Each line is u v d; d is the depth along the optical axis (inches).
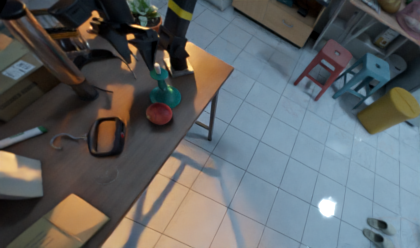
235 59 70.97
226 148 55.11
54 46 16.00
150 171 20.59
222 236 45.43
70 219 16.75
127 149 20.79
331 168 63.82
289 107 69.32
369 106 75.28
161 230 42.23
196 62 28.69
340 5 73.44
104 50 23.47
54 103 20.56
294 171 58.93
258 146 58.64
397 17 60.28
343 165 65.97
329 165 64.08
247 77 69.06
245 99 64.60
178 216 44.33
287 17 75.04
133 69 24.99
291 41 84.48
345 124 74.89
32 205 16.83
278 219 51.26
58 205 16.91
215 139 55.21
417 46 80.07
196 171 49.82
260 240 47.68
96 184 18.69
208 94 26.98
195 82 27.15
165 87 22.38
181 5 19.54
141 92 24.01
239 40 76.03
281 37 84.79
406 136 83.76
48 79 20.31
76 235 16.45
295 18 74.21
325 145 67.17
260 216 50.12
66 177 18.25
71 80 18.62
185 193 46.82
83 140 19.91
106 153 19.28
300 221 52.91
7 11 12.78
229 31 76.41
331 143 68.45
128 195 19.09
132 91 23.70
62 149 19.07
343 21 80.24
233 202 49.48
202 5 77.79
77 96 21.52
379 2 59.14
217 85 28.12
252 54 74.98
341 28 77.27
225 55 70.24
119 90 23.25
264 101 66.83
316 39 92.79
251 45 77.02
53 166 18.32
